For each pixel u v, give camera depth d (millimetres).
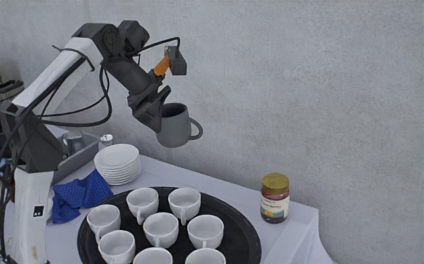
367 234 1053
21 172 609
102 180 1095
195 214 937
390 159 916
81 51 639
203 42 1087
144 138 1435
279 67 991
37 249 640
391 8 760
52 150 611
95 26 671
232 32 1018
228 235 891
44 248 654
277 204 884
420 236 956
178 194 980
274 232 896
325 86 934
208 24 1050
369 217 1024
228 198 1033
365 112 902
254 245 845
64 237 913
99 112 1524
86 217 955
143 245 874
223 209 979
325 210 1103
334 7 832
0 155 502
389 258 1045
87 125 573
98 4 1257
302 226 906
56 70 614
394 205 959
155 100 763
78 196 1037
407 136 863
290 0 890
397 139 882
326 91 938
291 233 887
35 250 635
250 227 893
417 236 961
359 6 797
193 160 1330
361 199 1014
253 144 1154
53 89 578
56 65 622
